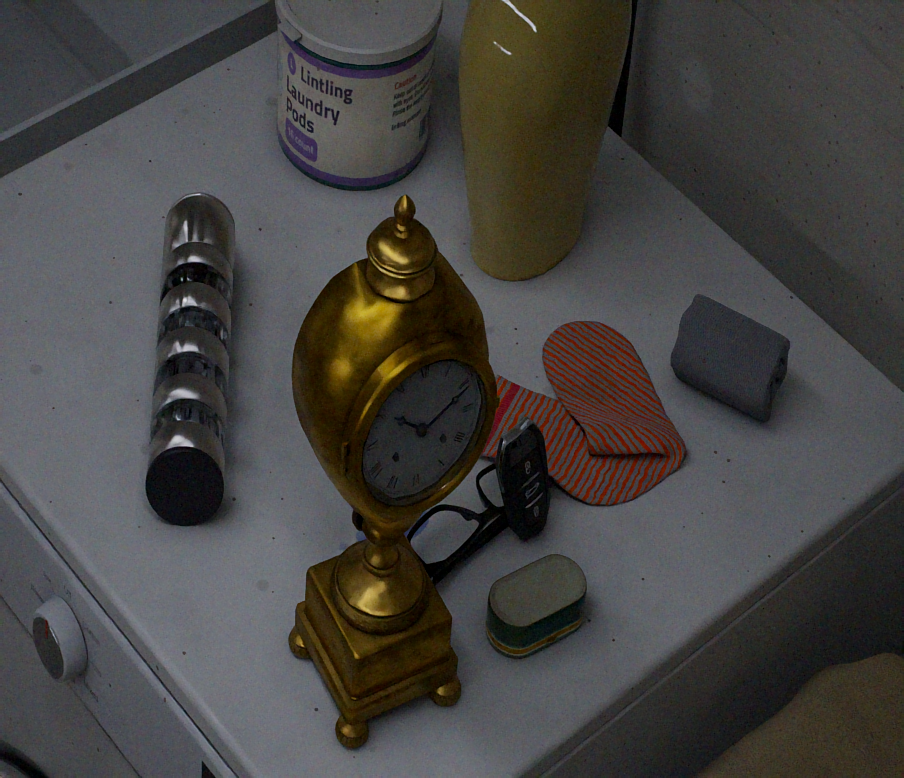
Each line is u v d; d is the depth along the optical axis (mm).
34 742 2073
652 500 1976
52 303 2063
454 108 2275
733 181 2334
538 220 2092
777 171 2282
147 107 2238
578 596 1863
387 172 2186
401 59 2125
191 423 1896
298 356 1669
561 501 1967
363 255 2135
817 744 1895
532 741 1809
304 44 2121
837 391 2076
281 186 2184
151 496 1898
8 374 2005
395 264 1621
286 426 1994
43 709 2036
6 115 2889
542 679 1848
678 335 2037
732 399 2029
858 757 1896
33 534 1936
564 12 1993
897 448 2038
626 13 2057
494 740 1807
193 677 1820
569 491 1963
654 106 2389
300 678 1828
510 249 2105
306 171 2191
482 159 2045
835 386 2080
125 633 1864
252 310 2078
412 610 1776
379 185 2191
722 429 2035
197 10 2734
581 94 2029
